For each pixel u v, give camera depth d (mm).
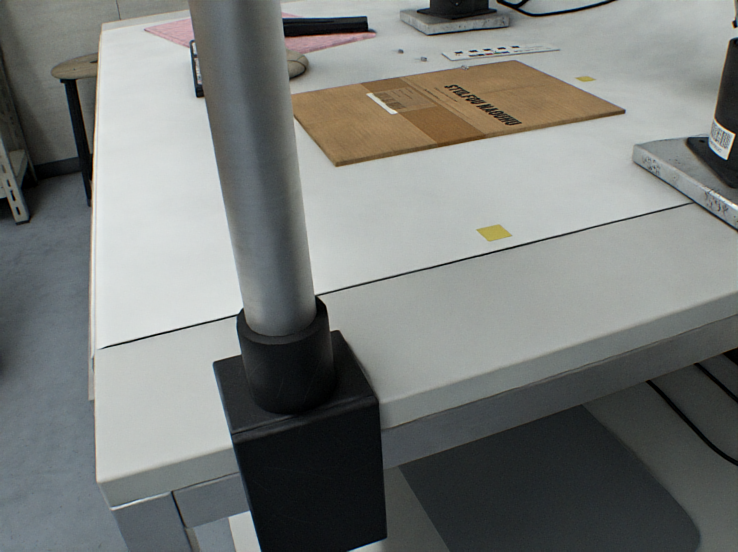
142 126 682
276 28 224
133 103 757
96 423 316
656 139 571
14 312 1659
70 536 1067
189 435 306
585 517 813
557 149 561
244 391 318
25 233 2040
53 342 1539
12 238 2017
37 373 1443
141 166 587
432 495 861
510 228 449
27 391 1391
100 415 320
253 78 226
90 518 1099
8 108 2250
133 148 628
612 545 774
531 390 352
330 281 407
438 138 586
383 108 665
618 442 914
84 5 2175
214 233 469
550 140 580
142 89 805
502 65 778
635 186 493
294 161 253
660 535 779
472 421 348
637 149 519
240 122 233
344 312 382
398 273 410
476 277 405
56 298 1704
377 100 688
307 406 302
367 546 807
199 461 298
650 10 856
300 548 342
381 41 931
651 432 932
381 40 937
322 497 327
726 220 435
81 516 1103
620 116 624
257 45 221
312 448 308
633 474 863
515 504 838
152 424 313
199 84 753
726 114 454
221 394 317
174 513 309
